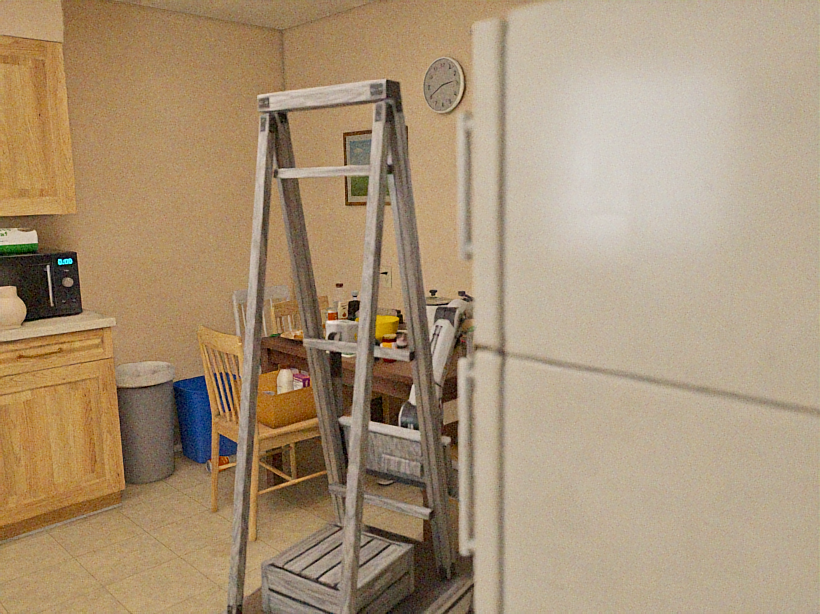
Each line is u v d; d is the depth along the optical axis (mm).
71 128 3528
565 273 945
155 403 3538
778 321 760
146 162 3811
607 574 957
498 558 1105
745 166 765
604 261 901
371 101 1890
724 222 788
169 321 3998
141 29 3719
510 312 1020
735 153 770
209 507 3300
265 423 3042
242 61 4150
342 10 3891
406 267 2016
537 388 1003
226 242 4199
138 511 3272
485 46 993
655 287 856
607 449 933
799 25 711
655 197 842
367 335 1856
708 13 772
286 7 3808
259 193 2084
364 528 2697
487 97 1001
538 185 958
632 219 867
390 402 4028
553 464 999
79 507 3205
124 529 3096
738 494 815
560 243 945
